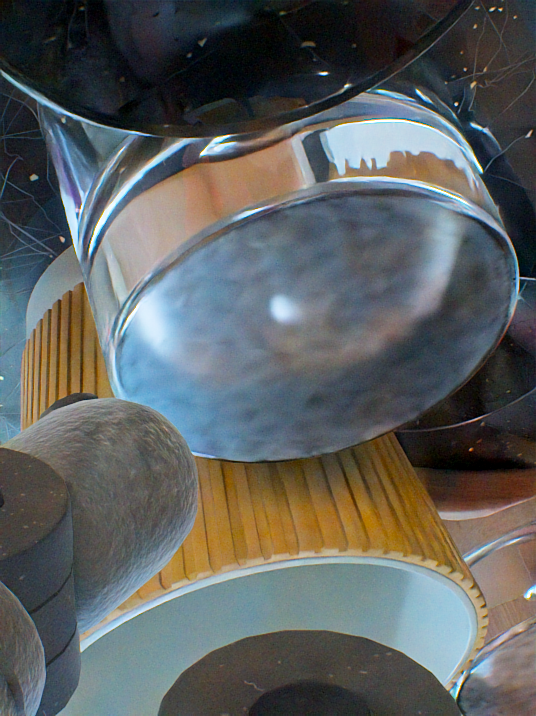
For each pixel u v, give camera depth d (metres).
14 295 0.377
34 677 0.153
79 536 0.166
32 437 0.176
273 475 0.302
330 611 0.376
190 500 0.182
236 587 0.387
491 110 0.366
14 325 0.386
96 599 0.169
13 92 0.328
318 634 0.120
